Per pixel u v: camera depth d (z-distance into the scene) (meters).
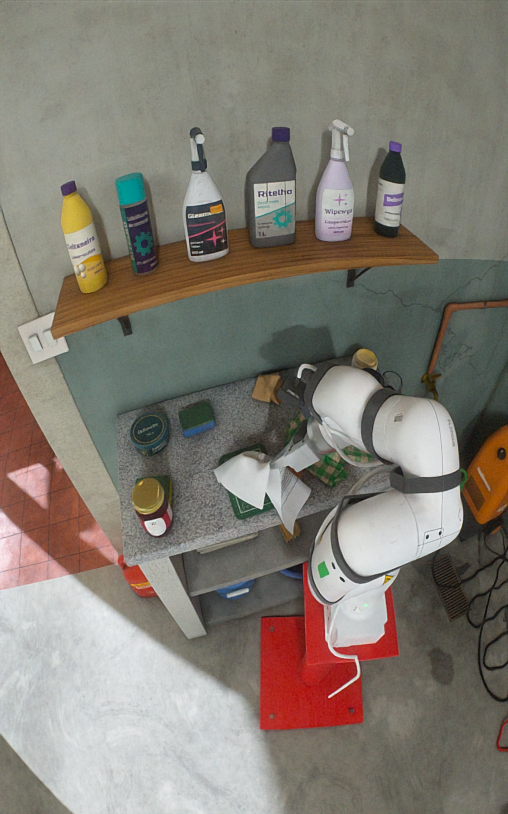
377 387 0.483
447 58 0.508
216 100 0.574
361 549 0.375
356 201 0.809
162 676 1.463
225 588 1.364
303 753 1.251
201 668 1.477
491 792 0.997
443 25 0.439
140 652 1.523
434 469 0.368
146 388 1.086
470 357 1.358
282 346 1.108
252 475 0.839
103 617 1.615
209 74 0.528
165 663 1.494
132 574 1.500
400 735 1.235
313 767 1.214
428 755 1.164
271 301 0.985
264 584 1.606
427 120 0.646
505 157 0.715
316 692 1.375
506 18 0.373
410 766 1.153
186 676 1.460
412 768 1.147
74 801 1.139
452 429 0.371
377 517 0.379
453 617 1.476
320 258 0.700
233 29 0.460
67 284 0.738
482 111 0.612
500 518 1.590
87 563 1.769
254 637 1.539
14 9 0.294
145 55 0.467
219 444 1.025
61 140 0.543
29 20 0.327
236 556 1.284
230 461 0.909
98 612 1.629
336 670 1.416
